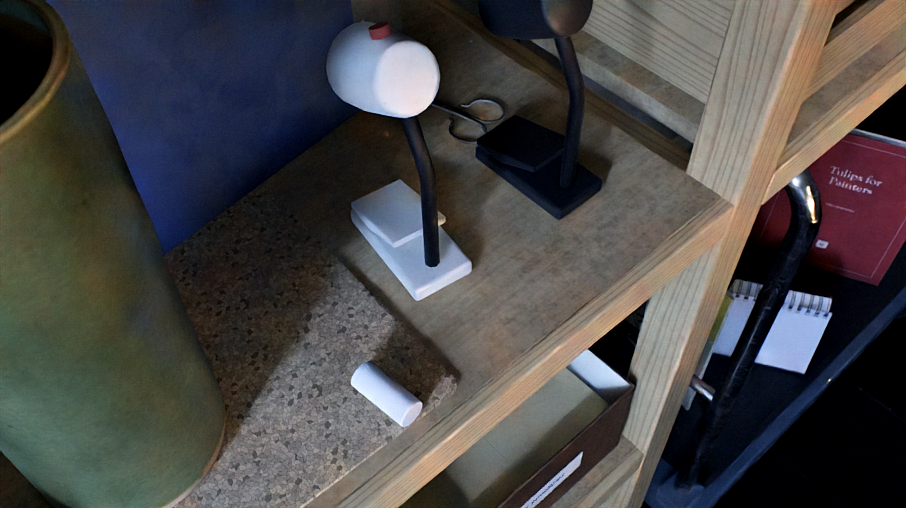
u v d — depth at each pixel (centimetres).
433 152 62.8
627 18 66.7
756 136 54.2
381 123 64.8
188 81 50.6
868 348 156.8
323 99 61.1
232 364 51.4
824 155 131.7
